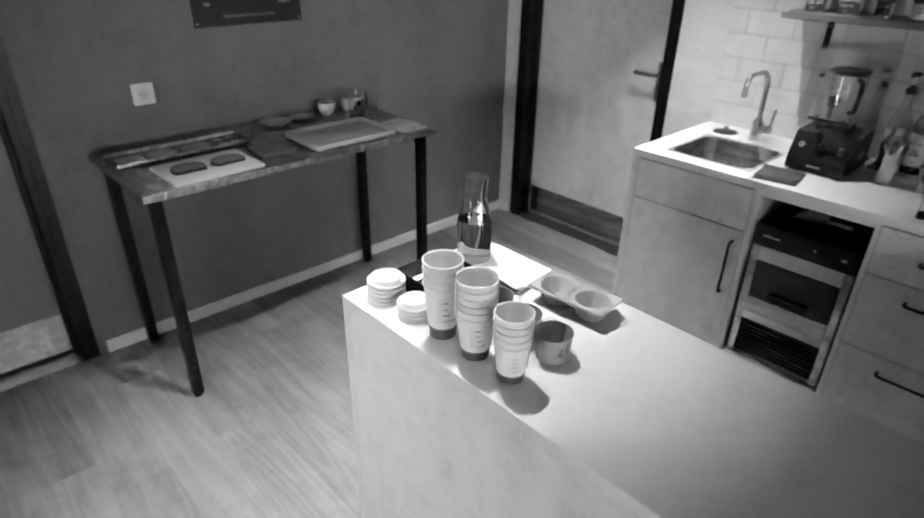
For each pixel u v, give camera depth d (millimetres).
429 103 3589
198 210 2873
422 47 3413
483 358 1331
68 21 2285
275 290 3307
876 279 2122
